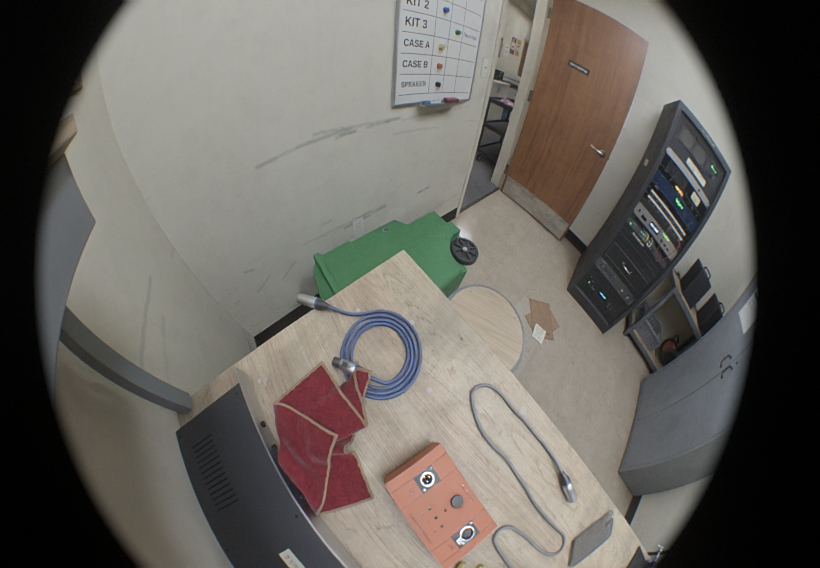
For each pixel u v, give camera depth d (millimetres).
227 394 266
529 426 297
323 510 221
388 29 567
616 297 1159
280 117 580
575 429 948
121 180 221
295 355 360
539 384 1147
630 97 669
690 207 388
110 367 94
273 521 173
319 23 429
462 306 747
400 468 259
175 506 109
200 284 677
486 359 375
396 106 835
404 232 1167
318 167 814
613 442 819
